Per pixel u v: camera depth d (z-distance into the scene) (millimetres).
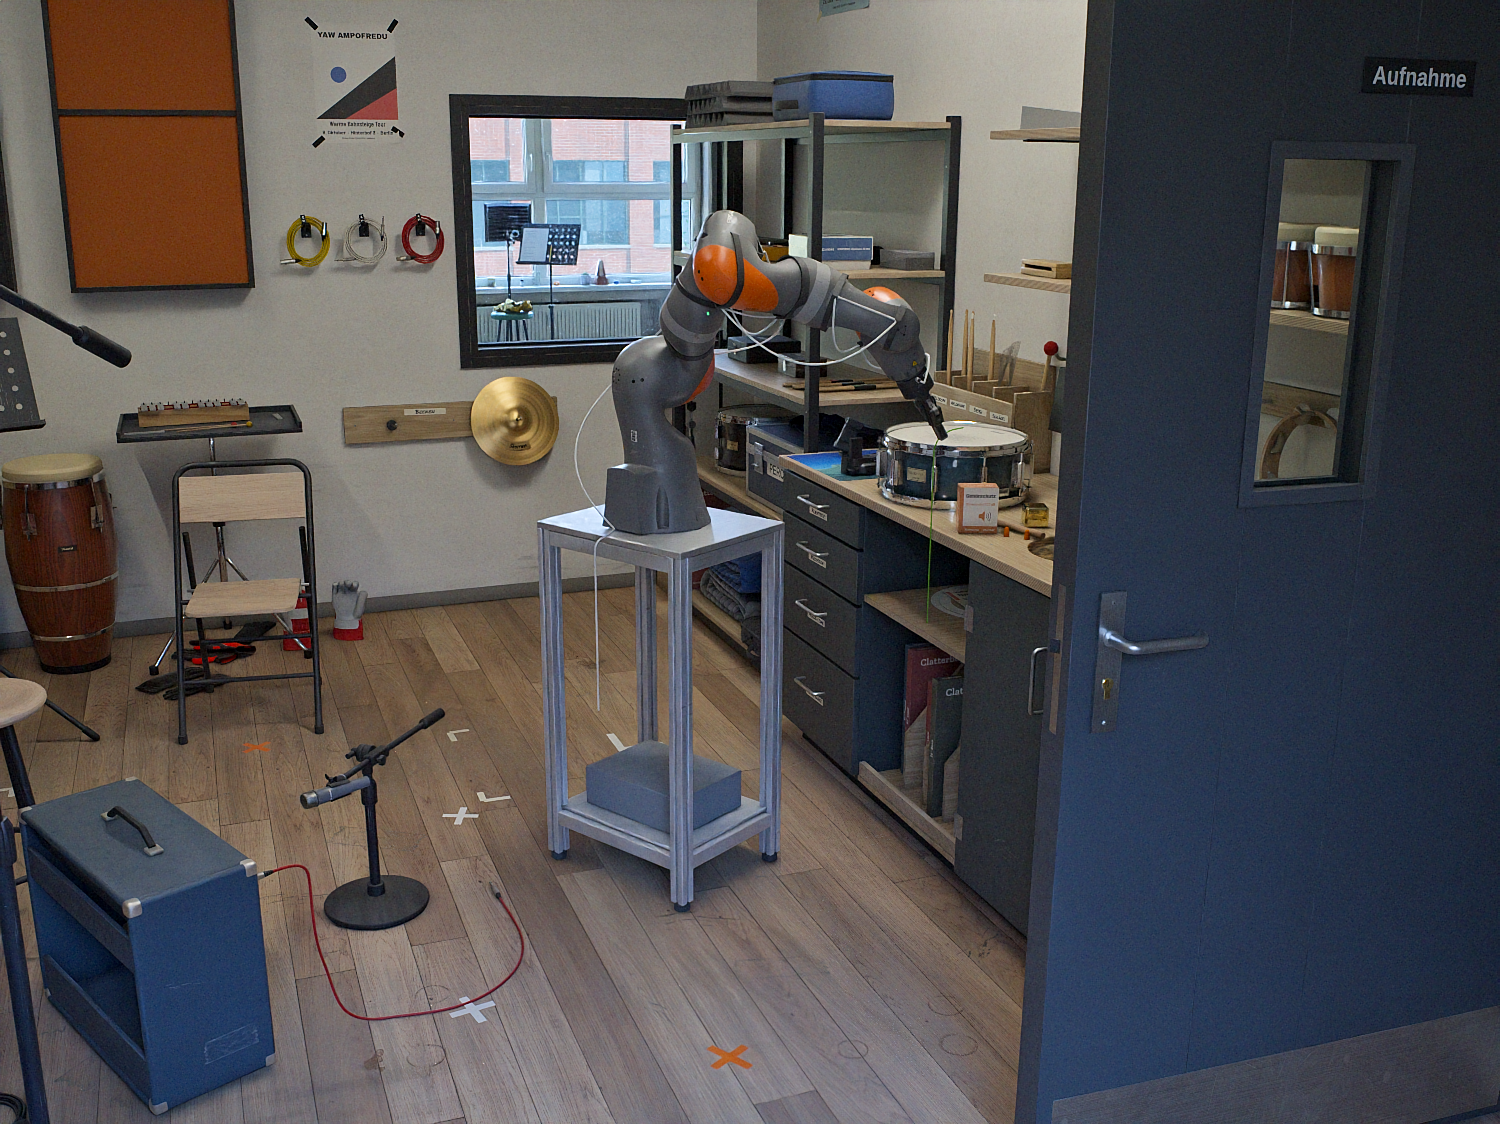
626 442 3363
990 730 3231
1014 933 3342
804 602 4162
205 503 4532
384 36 5206
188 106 4952
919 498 3582
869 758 3987
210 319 5236
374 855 3406
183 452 5318
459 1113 2688
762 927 3365
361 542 5644
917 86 4528
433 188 5405
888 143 4747
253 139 5135
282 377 5379
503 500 5810
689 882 3418
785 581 4305
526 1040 2919
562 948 3268
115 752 4337
